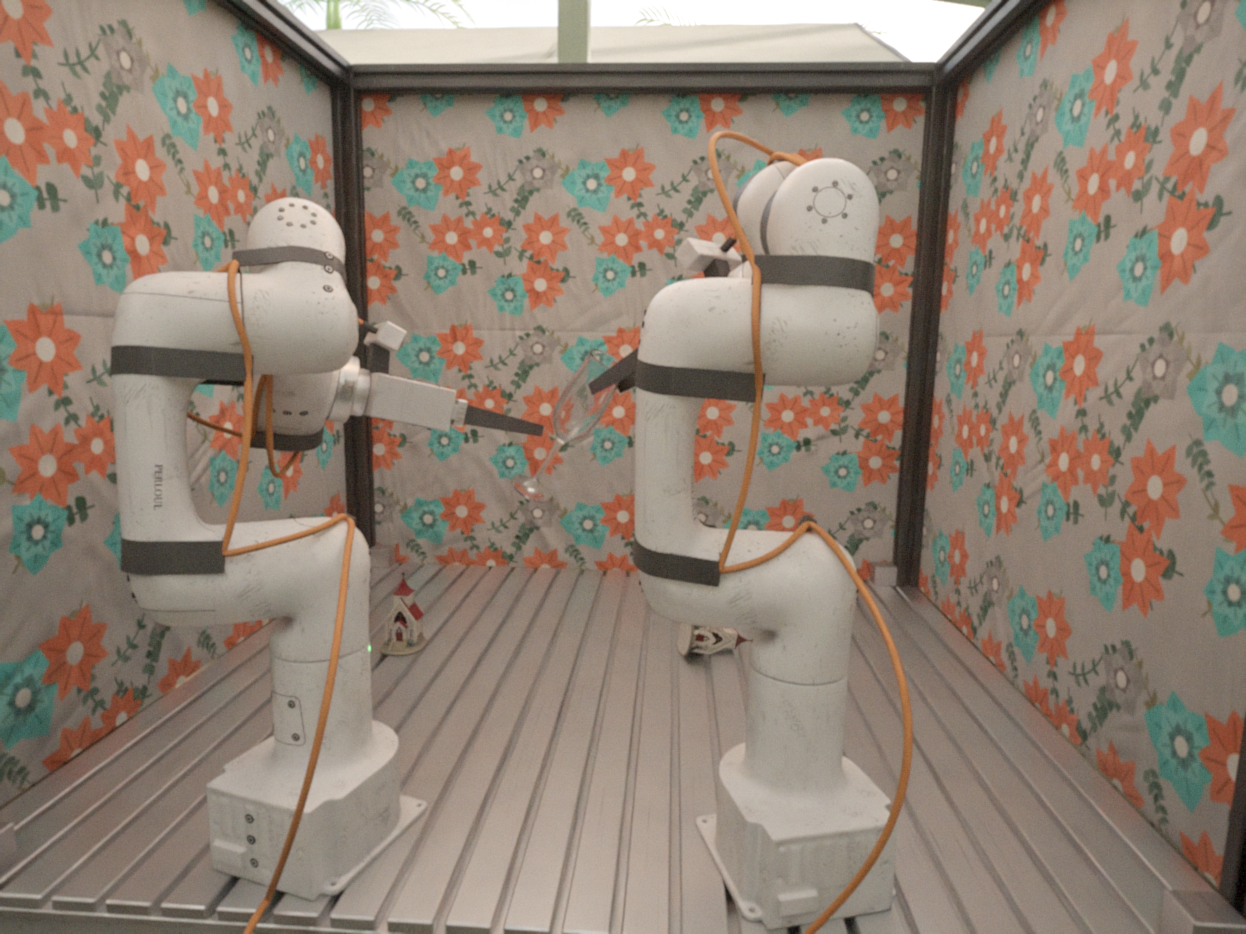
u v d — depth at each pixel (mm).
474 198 1398
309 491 1312
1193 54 695
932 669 1058
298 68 1234
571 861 672
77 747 808
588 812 723
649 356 569
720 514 1458
